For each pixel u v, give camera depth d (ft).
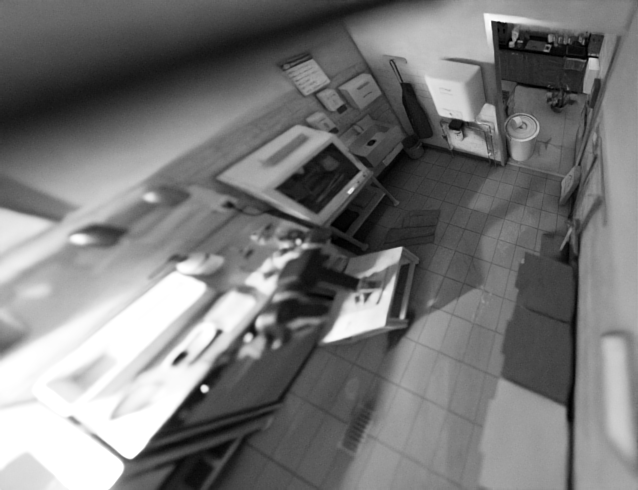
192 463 3.604
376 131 7.561
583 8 4.235
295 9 0.481
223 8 0.408
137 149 3.409
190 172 3.950
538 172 8.995
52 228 2.908
